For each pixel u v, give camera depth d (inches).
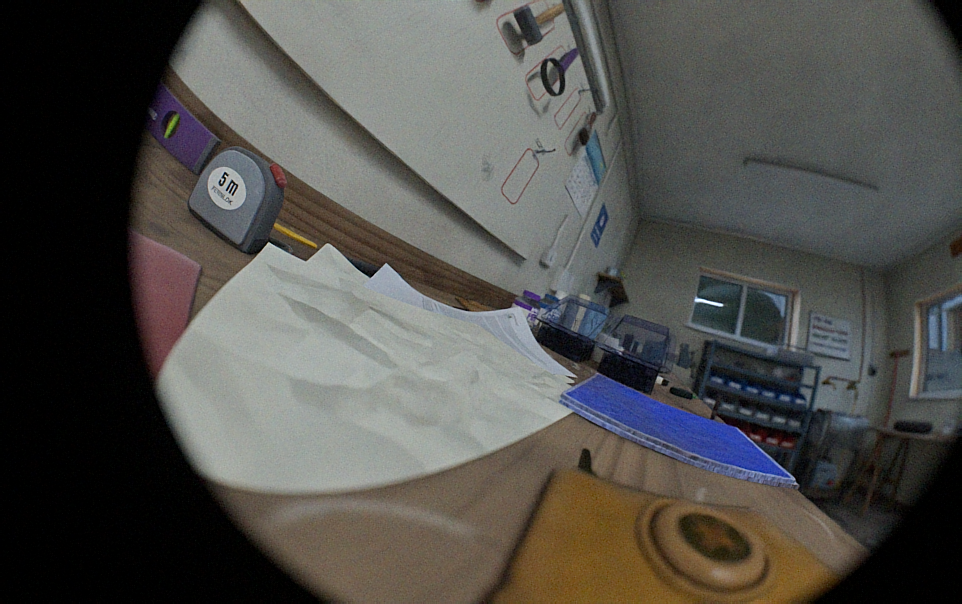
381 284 9.14
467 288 21.13
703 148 58.36
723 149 55.05
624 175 65.96
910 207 24.71
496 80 17.30
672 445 4.60
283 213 7.09
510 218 24.04
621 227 76.47
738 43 29.38
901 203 26.91
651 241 100.84
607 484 2.53
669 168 72.33
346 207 10.90
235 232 2.42
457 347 7.04
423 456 2.04
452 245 19.45
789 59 25.83
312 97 7.09
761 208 66.55
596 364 16.02
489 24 14.32
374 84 9.34
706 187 71.94
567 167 32.35
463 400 4.07
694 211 87.16
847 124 27.18
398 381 3.43
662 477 3.35
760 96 36.53
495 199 21.40
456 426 3.09
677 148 63.06
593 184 45.32
